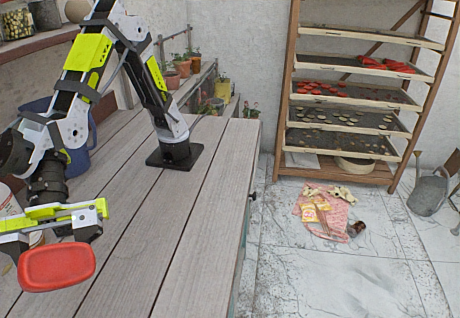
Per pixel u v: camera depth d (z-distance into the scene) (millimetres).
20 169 354
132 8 1149
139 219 596
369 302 1287
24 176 367
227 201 651
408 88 1915
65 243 275
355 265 1475
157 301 440
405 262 1482
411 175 2209
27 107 636
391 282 1377
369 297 1310
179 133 739
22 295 426
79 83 413
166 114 667
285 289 1356
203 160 801
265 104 2186
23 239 365
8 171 340
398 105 1599
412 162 2277
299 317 1233
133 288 457
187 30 1779
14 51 421
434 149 2166
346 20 1725
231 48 1963
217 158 811
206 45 1977
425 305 1253
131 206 630
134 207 628
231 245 542
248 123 1019
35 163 369
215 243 546
